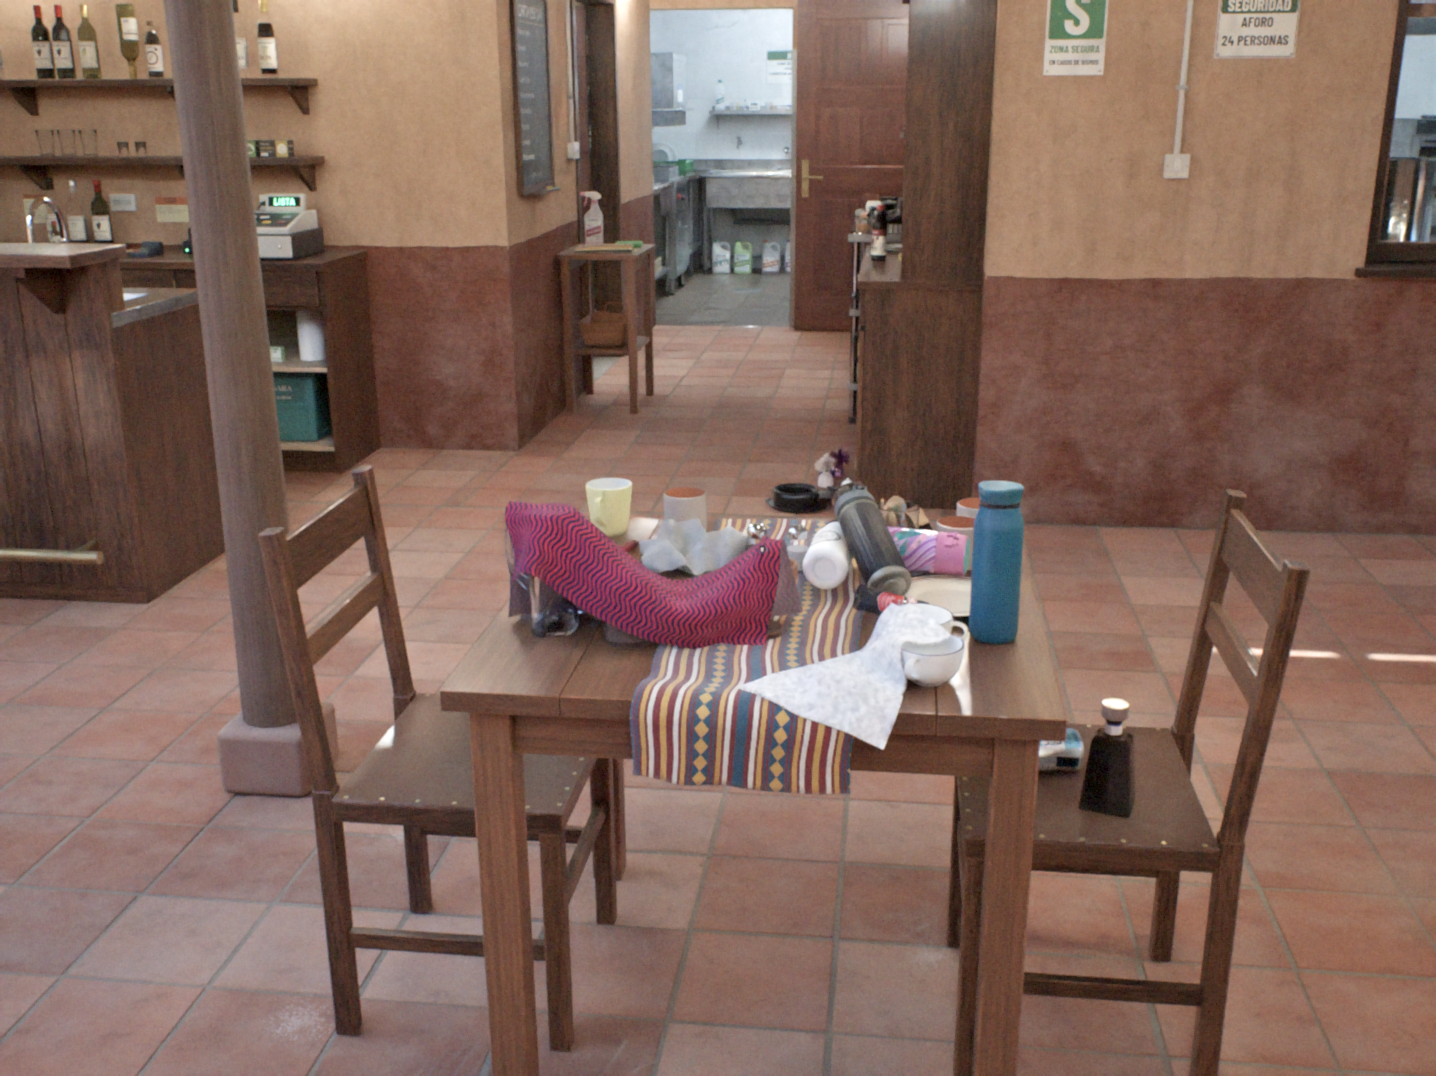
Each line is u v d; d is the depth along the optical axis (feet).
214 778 10.847
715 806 10.380
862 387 17.526
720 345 29.828
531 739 6.523
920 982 8.301
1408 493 16.593
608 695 6.263
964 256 16.882
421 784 7.532
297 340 20.777
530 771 7.672
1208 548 16.253
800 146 30.405
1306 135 15.563
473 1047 7.751
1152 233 16.073
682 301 36.355
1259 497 16.822
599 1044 7.771
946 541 7.578
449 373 20.682
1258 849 9.750
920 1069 7.557
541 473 19.668
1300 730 11.597
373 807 7.364
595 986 8.282
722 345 29.826
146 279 19.099
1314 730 11.574
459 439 20.971
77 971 8.444
